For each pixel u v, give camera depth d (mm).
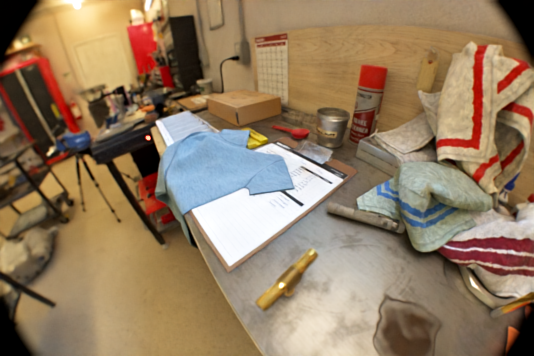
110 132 759
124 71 3030
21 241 902
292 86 661
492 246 143
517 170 179
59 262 1057
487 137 195
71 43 2123
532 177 191
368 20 356
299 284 198
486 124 191
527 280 114
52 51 1965
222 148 403
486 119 189
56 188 1954
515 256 121
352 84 467
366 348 135
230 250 235
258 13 630
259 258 228
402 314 153
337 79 498
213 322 849
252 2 621
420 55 294
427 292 165
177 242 1276
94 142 721
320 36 467
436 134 256
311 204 294
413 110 364
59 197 1498
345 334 149
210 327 827
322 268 211
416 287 173
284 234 256
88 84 2688
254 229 261
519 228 127
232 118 604
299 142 477
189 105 1010
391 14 307
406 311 155
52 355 550
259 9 614
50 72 2030
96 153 669
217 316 876
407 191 221
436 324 136
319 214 281
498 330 107
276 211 287
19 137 2133
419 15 264
